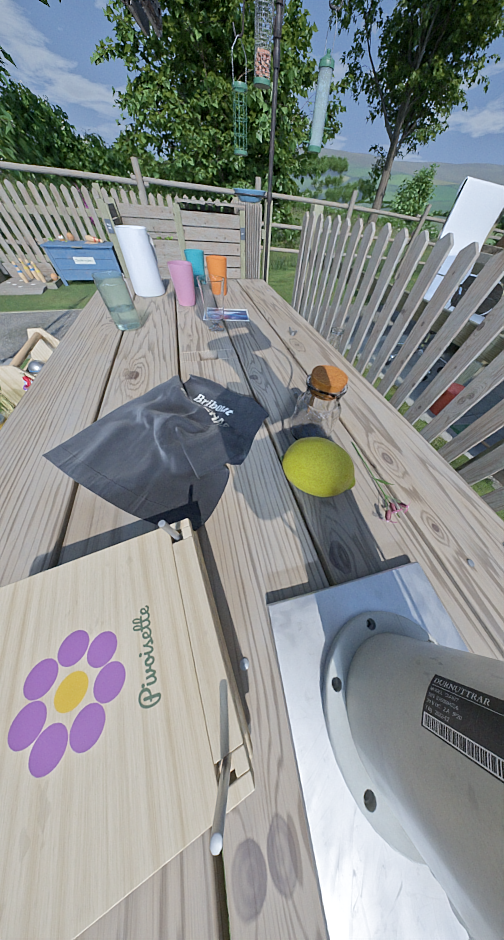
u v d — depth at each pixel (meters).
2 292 2.478
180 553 0.176
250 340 0.528
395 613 0.184
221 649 0.144
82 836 0.094
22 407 0.323
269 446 0.311
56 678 0.125
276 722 0.147
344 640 0.162
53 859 0.090
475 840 0.058
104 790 0.102
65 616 0.144
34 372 0.741
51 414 0.319
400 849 0.107
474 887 0.057
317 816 0.117
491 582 0.216
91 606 0.148
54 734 0.111
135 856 0.092
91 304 0.611
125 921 0.100
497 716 0.068
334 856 0.110
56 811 0.097
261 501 0.256
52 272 2.891
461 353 0.719
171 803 0.101
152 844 0.094
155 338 0.499
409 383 0.938
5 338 1.823
